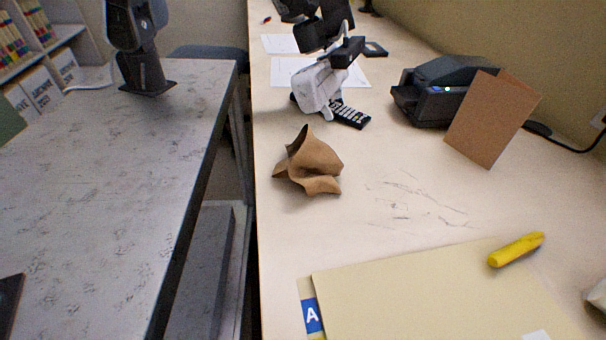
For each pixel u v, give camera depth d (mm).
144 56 539
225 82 652
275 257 335
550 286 326
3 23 1351
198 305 742
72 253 306
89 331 250
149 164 423
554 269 343
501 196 437
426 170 475
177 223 344
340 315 281
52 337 244
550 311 295
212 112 547
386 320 279
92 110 529
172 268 320
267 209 391
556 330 280
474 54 818
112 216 347
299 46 511
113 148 447
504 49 718
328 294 296
